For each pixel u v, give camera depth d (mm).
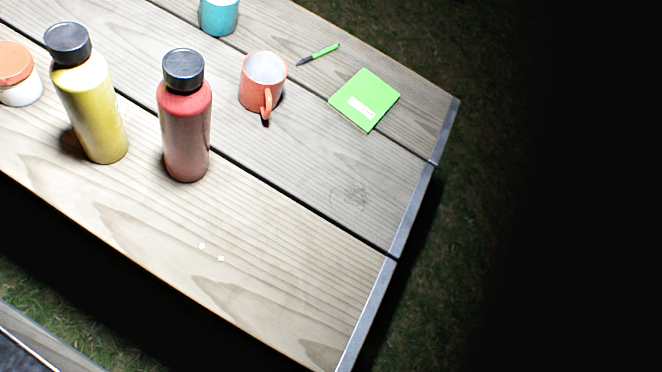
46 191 544
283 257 595
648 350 1594
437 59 2121
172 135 489
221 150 652
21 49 556
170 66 409
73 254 1176
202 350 1162
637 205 2036
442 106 846
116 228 548
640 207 2035
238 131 677
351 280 606
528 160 1931
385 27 2130
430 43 2175
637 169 2195
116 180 581
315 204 651
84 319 1111
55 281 1135
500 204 1748
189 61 419
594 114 2338
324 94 768
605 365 1499
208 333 1178
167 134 493
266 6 850
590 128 2251
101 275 1182
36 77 583
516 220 1715
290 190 651
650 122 2472
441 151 780
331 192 669
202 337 1180
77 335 1086
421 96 842
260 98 663
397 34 2106
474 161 1828
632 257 1835
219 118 680
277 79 706
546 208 1822
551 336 1498
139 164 602
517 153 1944
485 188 1768
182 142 501
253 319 542
